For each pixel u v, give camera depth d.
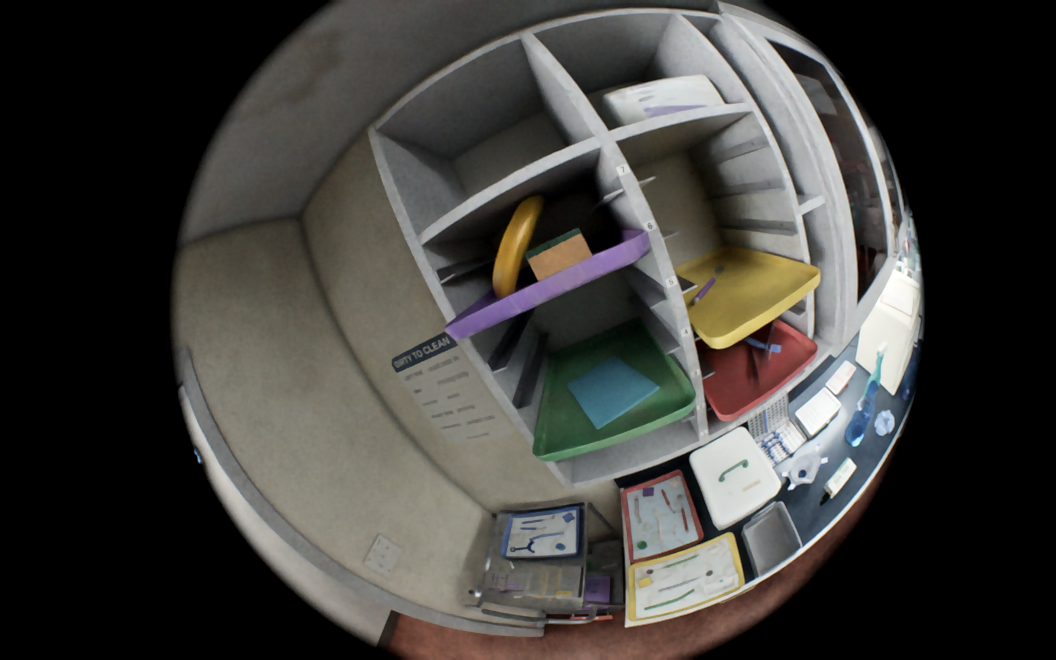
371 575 0.277
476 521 0.884
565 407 0.433
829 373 0.528
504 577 0.531
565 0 0.269
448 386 0.738
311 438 0.444
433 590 0.408
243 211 0.277
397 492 0.641
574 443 0.337
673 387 0.340
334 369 0.656
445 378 0.729
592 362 0.537
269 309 0.438
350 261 0.649
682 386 0.328
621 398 0.377
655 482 0.740
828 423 0.373
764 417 0.607
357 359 0.769
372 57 0.244
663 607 0.233
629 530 0.593
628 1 0.263
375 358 0.751
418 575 0.426
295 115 0.218
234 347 0.260
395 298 0.667
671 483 0.690
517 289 0.423
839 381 0.433
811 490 0.255
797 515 0.228
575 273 0.233
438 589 0.429
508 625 0.440
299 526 0.199
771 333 0.372
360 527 0.404
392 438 0.770
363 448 0.623
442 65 0.431
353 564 0.260
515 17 0.319
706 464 0.586
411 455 0.810
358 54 0.201
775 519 0.287
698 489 0.607
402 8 0.133
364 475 0.561
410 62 0.348
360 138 0.517
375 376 0.779
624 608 0.557
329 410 0.565
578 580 0.459
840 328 0.250
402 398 0.790
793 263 0.266
